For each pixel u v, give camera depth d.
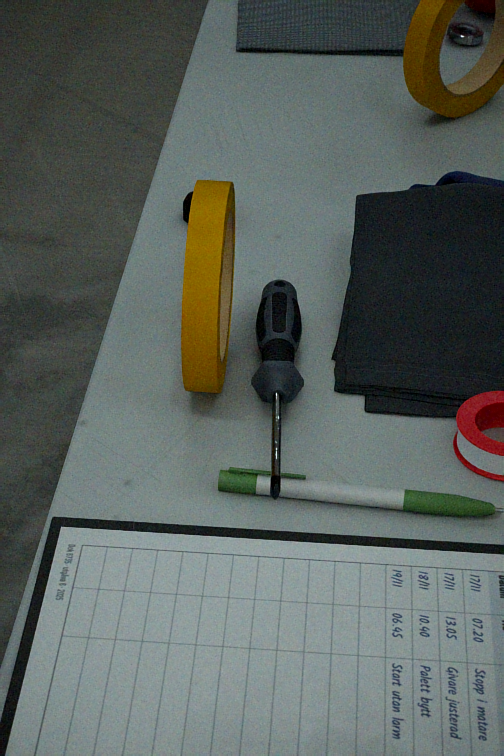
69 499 0.766
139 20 3.269
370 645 0.688
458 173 0.934
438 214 0.909
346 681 0.671
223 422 0.816
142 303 0.901
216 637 0.690
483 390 0.828
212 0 1.235
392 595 0.713
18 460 2.143
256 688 0.667
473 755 0.641
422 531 0.753
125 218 2.646
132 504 0.764
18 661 0.678
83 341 2.365
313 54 1.162
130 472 0.783
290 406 0.828
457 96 1.074
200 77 1.129
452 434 0.812
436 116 1.089
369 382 0.835
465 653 0.685
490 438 0.810
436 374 0.836
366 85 1.124
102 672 0.672
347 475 0.785
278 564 0.727
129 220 2.641
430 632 0.695
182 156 1.037
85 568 0.722
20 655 0.681
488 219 0.904
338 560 0.730
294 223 0.973
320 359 0.862
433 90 1.052
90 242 2.584
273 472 0.760
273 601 0.708
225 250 0.849
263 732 0.648
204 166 1.027
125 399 0.830
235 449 0.799
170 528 0.747
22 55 3.128
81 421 0.815
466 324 0.854
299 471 0.787
